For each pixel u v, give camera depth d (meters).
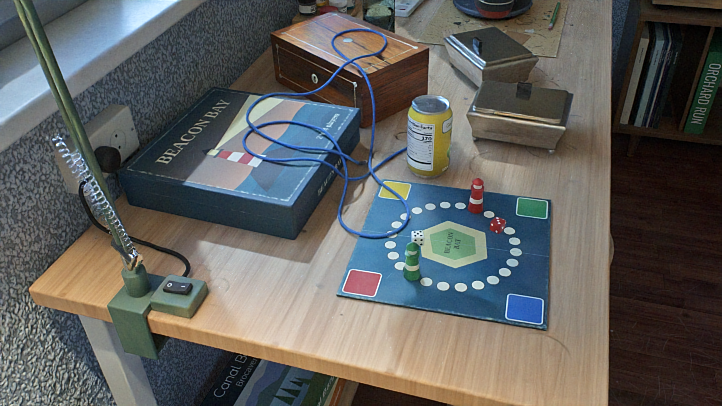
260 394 1.210
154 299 0.765
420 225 0.885
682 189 2.180
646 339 1.674
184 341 1.270
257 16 1.348
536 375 0.688
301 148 0.936
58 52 0.826
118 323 0.785
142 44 0.895
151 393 1.002
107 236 0.891
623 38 2.377
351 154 1.038
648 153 2.358
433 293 0.782
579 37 1.376
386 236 0.869
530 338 0.728
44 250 0.857
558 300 0.773
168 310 0.765
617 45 2.534
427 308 0.763
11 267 0.807
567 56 1.304
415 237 0.842
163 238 0.884
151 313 0.774
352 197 0.947
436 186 0.956
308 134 0.975
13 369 0.840
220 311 0.773
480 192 0.882
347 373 0.716
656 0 1.979
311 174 0.891
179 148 0.953
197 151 0.945
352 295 0.783
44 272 0.838
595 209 0.909
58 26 0.896
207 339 0.759
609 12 1.481
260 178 0.886
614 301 1.783
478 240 0.857
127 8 0.944
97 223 0.857
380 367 0.701
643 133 2.224
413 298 0.776
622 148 2.389
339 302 0.780
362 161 0.982
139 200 0.931
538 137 1.007
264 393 1.212
